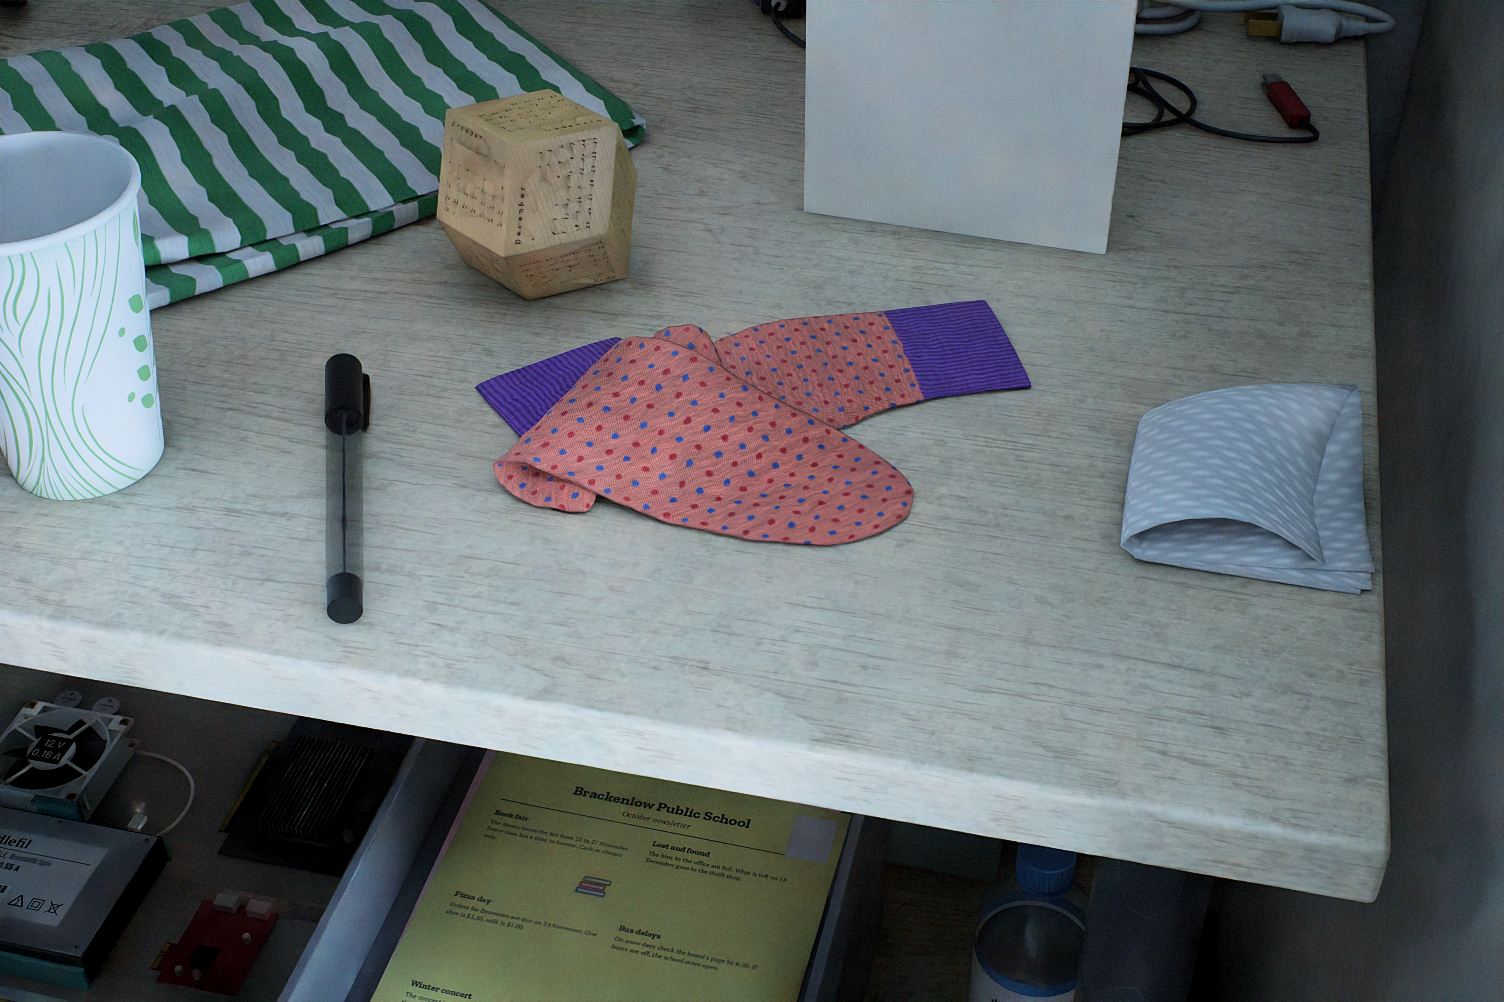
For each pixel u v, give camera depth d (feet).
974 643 1.967
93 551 2.093
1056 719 1.879
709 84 3.003
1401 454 2.744
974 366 2.359
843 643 1.968
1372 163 3.486
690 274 2.549
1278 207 2.685
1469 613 2.063
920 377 2.340
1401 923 2.201
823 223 2.656
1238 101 2.948
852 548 2.091
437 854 3.483
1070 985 3.338
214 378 2.359
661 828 3.523
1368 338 2.418
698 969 3.268
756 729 1.870
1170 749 1.845
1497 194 2.267
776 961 3.280
